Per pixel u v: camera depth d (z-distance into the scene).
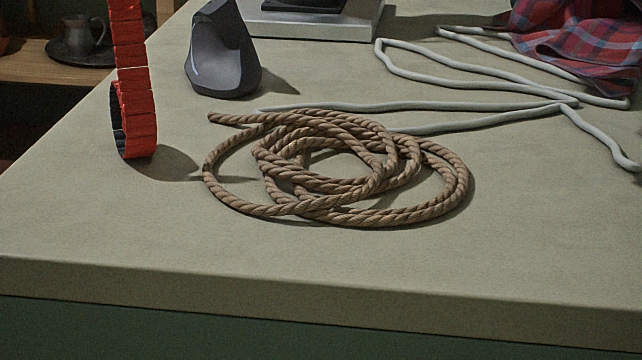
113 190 0.702
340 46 1.008
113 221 0.660
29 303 0.628
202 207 0.680
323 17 1.036
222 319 0.612
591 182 0.723
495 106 0.844
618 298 0.580
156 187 0.707
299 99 0.870
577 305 0.574
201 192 0.701
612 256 0.625
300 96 0.876
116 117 0.769
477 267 0.610
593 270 0.609
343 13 1.051
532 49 0.989
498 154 0.766
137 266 0.608
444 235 0.647
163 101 0.862
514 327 0.585
